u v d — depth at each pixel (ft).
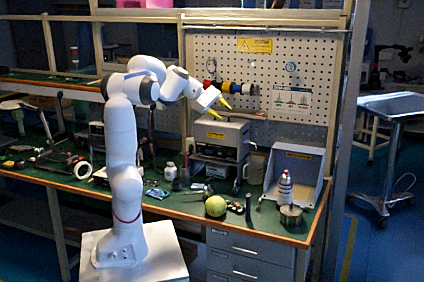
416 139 16.002
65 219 9.773
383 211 10.192
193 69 7.526
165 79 5.130
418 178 12.693
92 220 9.716
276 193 6.544
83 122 9.642
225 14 7.081
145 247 5.031
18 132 9.657
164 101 5.674
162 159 7.990
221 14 7.111
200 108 5.871
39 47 21.465
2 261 8.983
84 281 4.606
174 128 8.377
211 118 7.083
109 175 4.628
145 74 4.487
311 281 7.670
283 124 7.636
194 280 7.709
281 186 5.922
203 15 7.259
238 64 7.110
